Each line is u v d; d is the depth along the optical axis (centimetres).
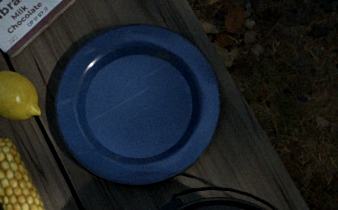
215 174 92.2
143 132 93.5
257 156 92.8
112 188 91.9
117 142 93.1
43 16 96.6
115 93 94.9
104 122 93.8
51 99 95.0
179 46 94.8
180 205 77.7
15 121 94.3
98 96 94.8
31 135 93.8
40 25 96.3
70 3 97.6
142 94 94.8
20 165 89.4
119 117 94.0
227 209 79.4
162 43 95.0
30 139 93.6
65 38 97.3
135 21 97.8
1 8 97.0
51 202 91.5
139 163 91.2
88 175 92.3
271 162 92.6
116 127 93.7
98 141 93.1
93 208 91.2
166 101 94.5
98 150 91.6
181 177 92.2
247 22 180.4
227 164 92.5
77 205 91.3
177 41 94.9
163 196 91.5
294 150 171.8
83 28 97.6
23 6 97.0
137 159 92.2
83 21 97.9
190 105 94.4
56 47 96.9
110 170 90.5
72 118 92.4
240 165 92.5
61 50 96.8
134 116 94.0
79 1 98.7
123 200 91.5
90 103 94.5
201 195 91.5
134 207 91.2
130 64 95.9
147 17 98.0
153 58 96.1
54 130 93.9
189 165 90.4
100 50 94.8
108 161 90.9
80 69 94.1
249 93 175.5
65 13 98.2
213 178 92.1
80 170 92.5
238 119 94.1
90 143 91.8
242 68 177.1
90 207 91.3
